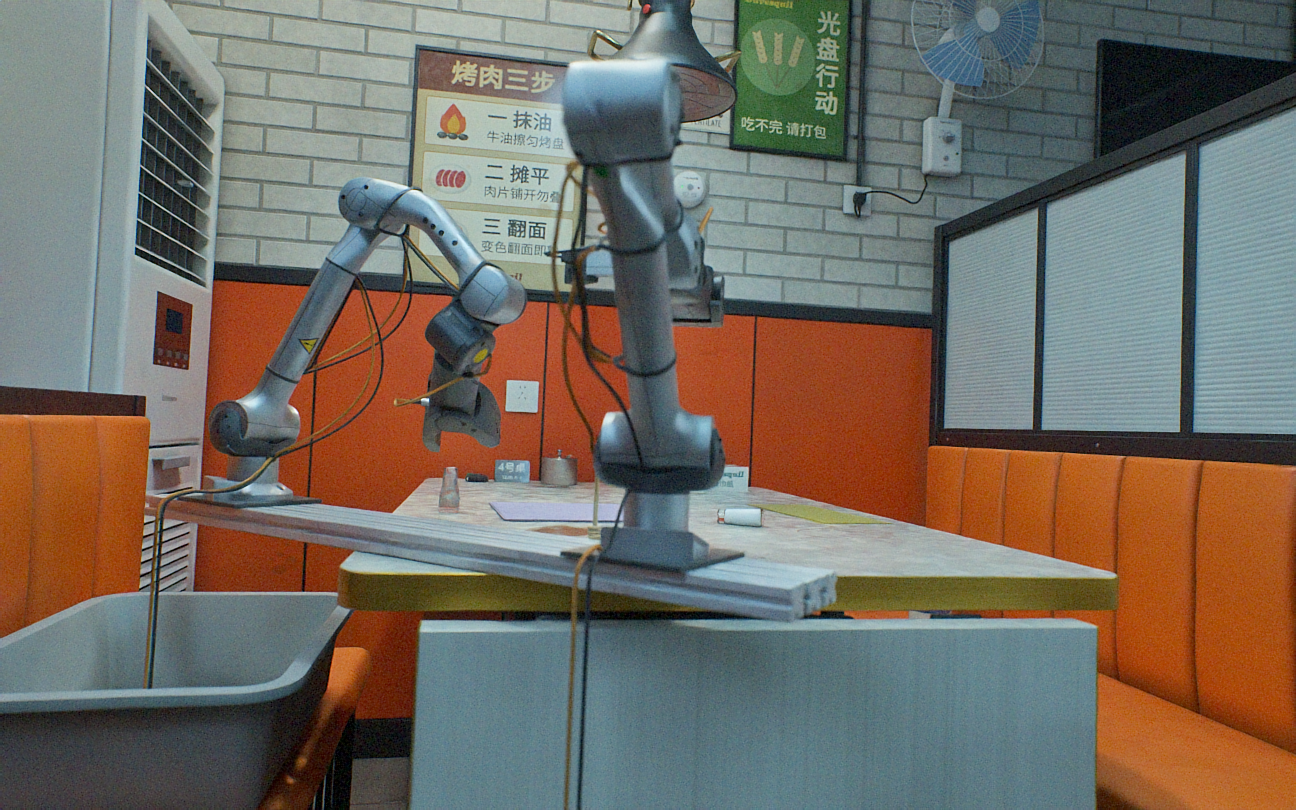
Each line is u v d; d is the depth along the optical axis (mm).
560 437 2338
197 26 2189
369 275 2248
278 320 2204
